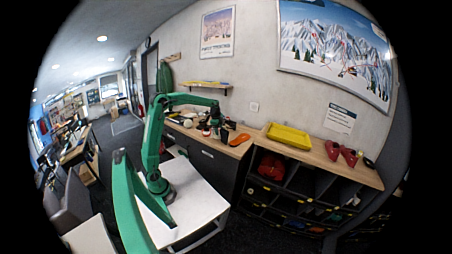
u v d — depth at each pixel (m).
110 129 2.661
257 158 0.862
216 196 0.593
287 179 0.616
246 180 0.783
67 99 1.579
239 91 0.976
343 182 0.462
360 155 0.386
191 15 0.847
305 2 0.241
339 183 0.514
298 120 0.756
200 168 0.998
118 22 0.555
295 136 0.672
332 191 0.503
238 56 0.837
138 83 2.500
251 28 0.647
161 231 0.351
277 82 0.749
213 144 0.752
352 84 0.349
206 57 1.017
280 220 0.827
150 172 0.412
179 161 0.844
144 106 2.652
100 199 0.754
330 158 0.426
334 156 0.400
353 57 0.247
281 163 0.727
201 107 1.334
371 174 0.208
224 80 1.018
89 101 3.051
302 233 0.624
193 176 0.722
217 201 0.562
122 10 0.366
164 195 0.477
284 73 0.686
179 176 0.708
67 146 0.454
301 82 0.634
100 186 0.934
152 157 0.399
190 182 0.673
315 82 0.564
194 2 0.716
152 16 0.817
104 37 0.681
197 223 0.431
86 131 1.010
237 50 0.815
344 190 0.405
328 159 0.438
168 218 0.301
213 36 0.863
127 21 0.657
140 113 2.679
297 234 0.684
